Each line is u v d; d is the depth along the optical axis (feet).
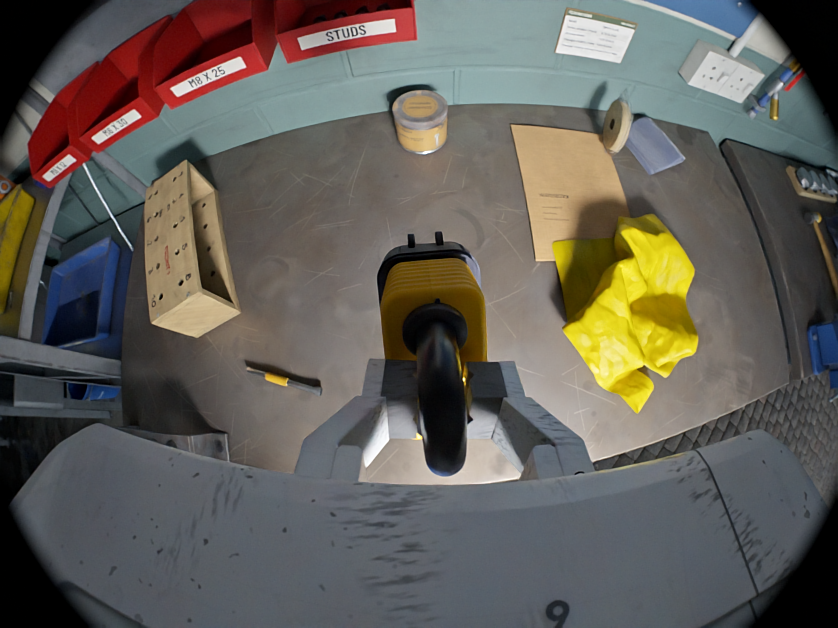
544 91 1.851
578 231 1.725
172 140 1.753
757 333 1.522
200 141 1.870
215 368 1.671
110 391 3.794
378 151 1.921
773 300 1.560
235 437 1.580
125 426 1.479
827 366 1.336
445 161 1.878
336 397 1.609
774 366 1.454
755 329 1.530
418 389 0.266
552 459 0.216
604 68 1.562
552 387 1.564
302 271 1.766
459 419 0.250
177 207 1.455
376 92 1.828
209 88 0.940
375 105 1.944
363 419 0.254
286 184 1.908
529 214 1.759
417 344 0.300
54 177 0.946
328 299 1.722
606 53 1.422
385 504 0.165
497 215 1.780
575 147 1.860
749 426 3.899
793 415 3.776
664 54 1.307
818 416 3.647
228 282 1.706
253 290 1.759
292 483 0.173
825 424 3.554
